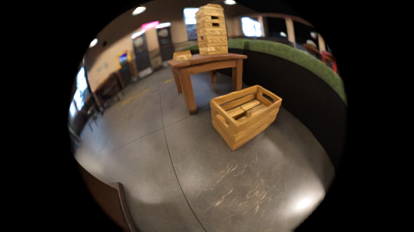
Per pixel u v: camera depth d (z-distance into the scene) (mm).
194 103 755
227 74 1369
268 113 486
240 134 444
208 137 623
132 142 629
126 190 304
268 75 749
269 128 606
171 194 353
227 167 458
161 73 2543
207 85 1234
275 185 312
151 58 2943
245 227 172
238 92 611
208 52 636
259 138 562
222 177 420
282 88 660
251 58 830
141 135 685
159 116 850
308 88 384
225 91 1060
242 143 544
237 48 907
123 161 480
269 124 621
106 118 1092
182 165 489
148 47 2542
